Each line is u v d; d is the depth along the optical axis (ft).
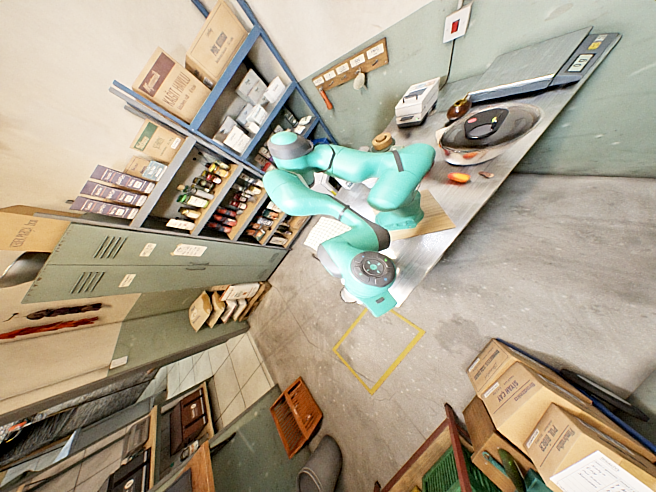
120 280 3.645
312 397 4.555
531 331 2.884
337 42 2.747
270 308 6.914
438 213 1.959
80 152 3.072
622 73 1.856
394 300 0.960
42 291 2.935
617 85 1.955
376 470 3.340
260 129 3.881
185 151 3.200
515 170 3.775
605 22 1.606
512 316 3.071
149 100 2.818
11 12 2.155
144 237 3.510
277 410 4.471
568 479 1.435
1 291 3.337
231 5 2.875
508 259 3.383
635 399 2.164
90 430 7.158
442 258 4.052
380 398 3.731
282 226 7.472
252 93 3.982
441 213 1.939
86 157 3.146
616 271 2.629
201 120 3.112
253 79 3.855
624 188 2.884
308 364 5.022
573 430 1.536
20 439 8.014
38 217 2.675
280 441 4.086
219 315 6.179
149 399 8.785
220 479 3.210
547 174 3.534
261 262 6.542
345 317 4.906
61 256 2.859
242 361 6.696
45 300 3.023
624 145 2.485
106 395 8.997
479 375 2.745
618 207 2.846
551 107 1.731
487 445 2.203
